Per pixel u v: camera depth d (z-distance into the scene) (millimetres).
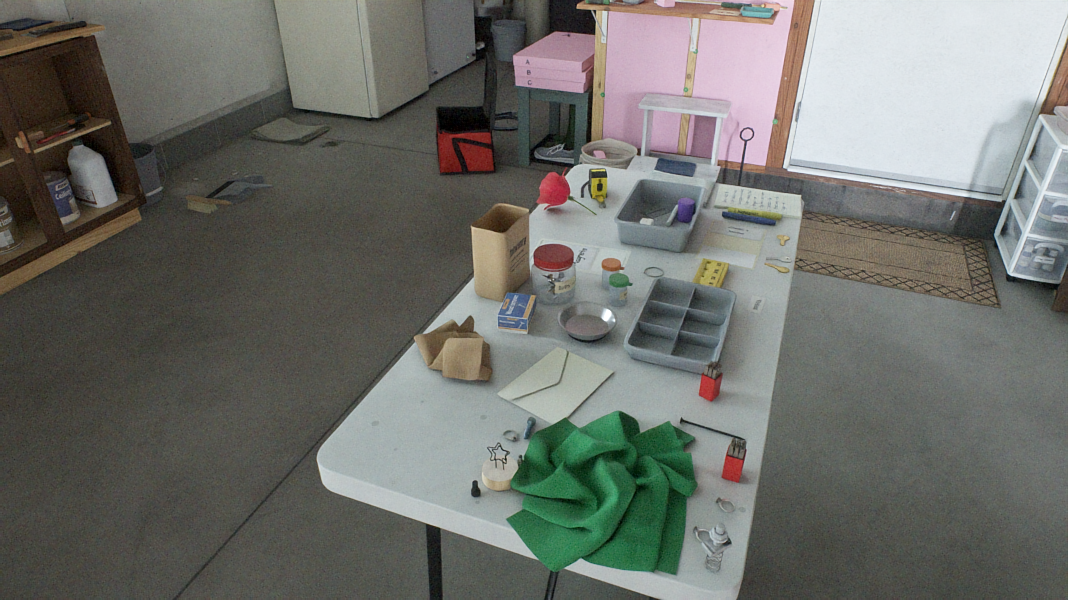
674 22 3178
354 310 2657
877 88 3011
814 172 3268
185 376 2320
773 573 1695
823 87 3088
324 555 1734
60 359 2392
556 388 1133
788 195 1759
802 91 3129
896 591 1650
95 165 3044
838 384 2299
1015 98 2838
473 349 1139
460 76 5380
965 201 3110
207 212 3355
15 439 2062
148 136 3653
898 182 3163
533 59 3491
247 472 1964
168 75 3692
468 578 1682
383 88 4397
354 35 4176
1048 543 1761
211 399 2224
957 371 2356
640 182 1704
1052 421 2146
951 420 2152
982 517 1834
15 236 2788
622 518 910
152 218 3313
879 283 2822
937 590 1651
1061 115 2587
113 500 1872
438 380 1154
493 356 1209
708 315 1280
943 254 3028
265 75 4362
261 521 1820
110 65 3366
